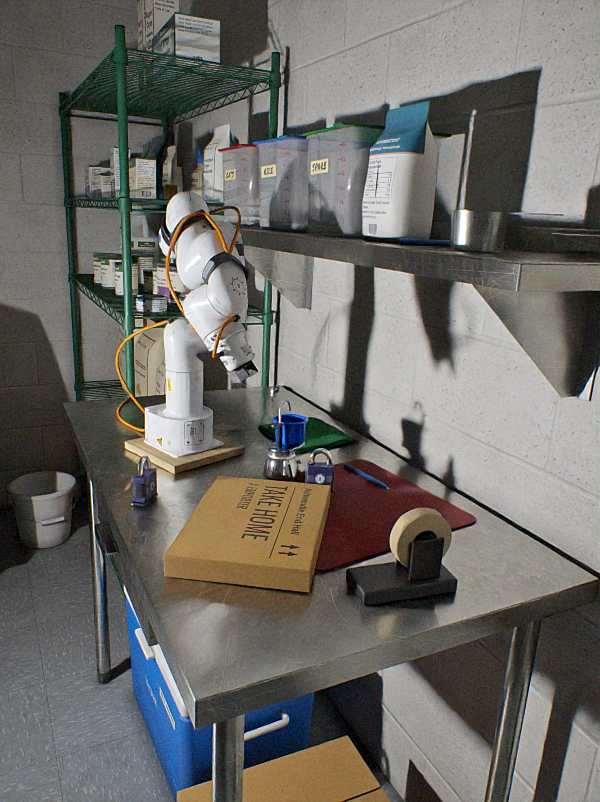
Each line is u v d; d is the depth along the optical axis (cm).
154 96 225.7
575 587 96.3
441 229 126.0
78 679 194.5
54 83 260.7
